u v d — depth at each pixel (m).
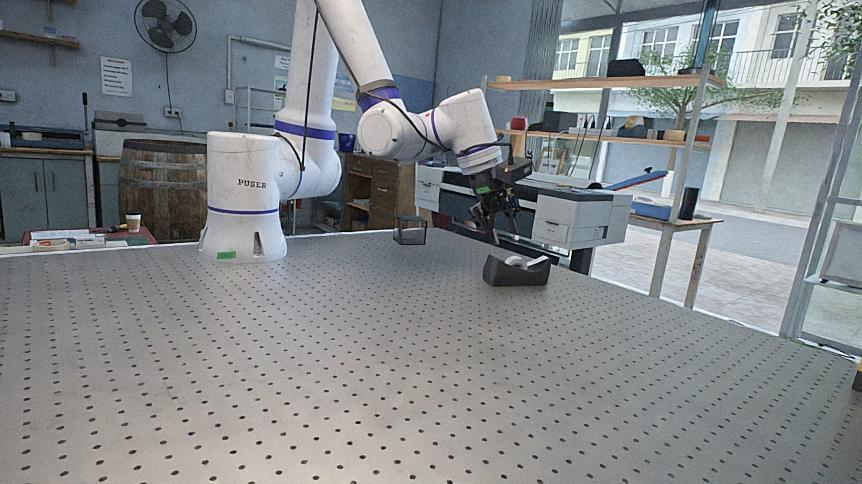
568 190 1.921
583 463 0.479
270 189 1.047
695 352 0.793
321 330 0.729
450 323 0.809
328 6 0.915
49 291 0.770
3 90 3.333
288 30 4.537
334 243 1.288
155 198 2.963
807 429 0.587
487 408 0.561
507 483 0.439
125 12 3.701
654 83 2.301
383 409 0.537
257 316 0.756
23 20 3.341
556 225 1.871
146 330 0.669
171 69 3.990
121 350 0.607
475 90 0.959
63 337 0.625
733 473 0.488
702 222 2.303
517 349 0.733
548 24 4.439
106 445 0.435
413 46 5.494
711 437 0.548
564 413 0.567
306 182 1.160
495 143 0.912
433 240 1.454
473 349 0.717
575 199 1.801
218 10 4.113
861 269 2.599
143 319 0.703
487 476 0.446
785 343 0.879
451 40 5.520
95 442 0.438
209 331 0.686
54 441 0.434
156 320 0.704
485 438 0.504
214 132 0.991
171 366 0.582
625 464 0.484
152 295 0.798
